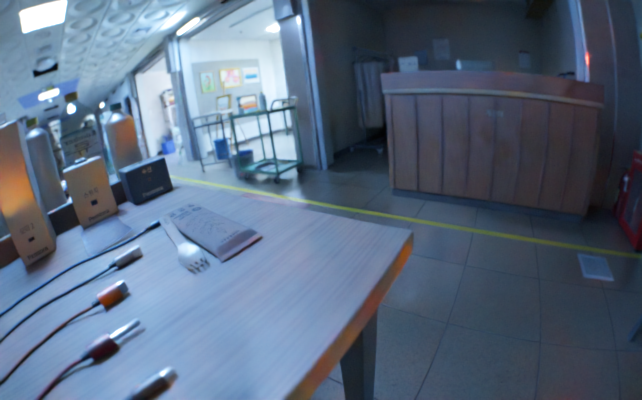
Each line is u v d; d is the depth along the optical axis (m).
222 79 5.247
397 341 0.947
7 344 0.104
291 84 2.938
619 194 1.209
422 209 1.979
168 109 6.685
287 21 2.615
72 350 0.133
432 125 1.838
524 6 2.557
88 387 0.106
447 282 1.210
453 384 0.708
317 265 0.240
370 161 3.354
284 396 0.123
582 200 1.297
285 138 5.857
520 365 0.677
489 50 3.583
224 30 4.370
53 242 0.300
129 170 0.443
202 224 0.315
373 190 2.451
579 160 1.240
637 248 0.851
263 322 0.180
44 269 0.247
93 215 0.393
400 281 1.284
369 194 2.375
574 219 1.387
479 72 1.468
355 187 2.573
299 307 0.192
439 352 0.853
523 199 1.602
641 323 0.418
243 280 0.228
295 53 2.738
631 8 0.609
